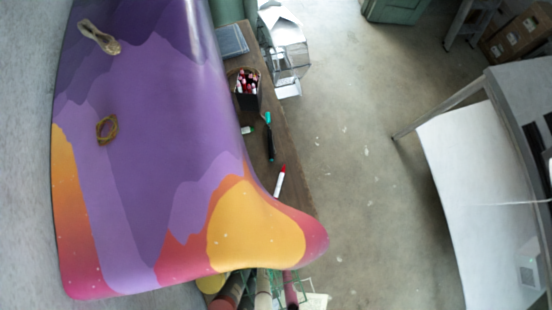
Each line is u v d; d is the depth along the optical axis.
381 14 1.496
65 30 0.323
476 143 1.114
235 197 0.246
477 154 1.098
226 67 0.658
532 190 0.491
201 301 0.638
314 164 1.338
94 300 0.261
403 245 1.213
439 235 1.216
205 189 0.240
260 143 0.602
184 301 0.538
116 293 0.225
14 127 0.203
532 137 0.469
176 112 0.263
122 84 0.281
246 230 0.239
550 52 1.002
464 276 0.941
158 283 0.224
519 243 0.957
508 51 1.286
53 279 0.206
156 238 0.229
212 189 0.240
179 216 0.234
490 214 1.012
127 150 0.258
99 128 0.261
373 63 1.499
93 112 0.272
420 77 1.475
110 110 0.272
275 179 0.580
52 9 0.286
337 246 1.228
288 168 0.585
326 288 1.173
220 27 0.699
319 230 0.352
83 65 0.294
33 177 0.224
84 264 0.220
